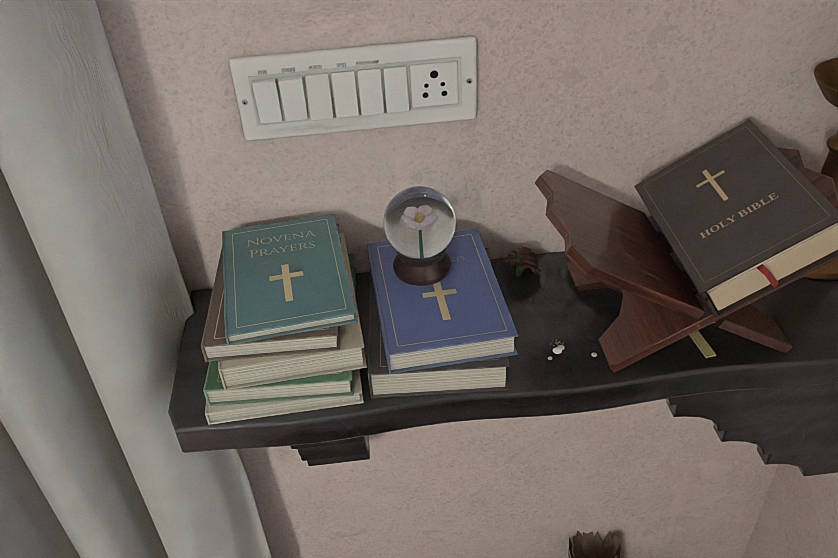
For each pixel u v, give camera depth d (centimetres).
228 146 80.2
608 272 68.7
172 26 72.1
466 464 116.9
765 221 71.0
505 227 90.2
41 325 80.0
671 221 77.9
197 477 93.2
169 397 85.2
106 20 71.2
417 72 76.2
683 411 85.4
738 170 77.0
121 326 76.2
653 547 136.7
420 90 77.4
